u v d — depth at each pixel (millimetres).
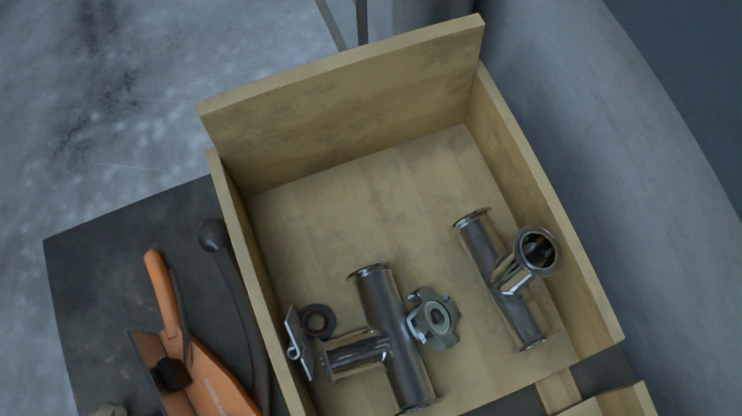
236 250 509
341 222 625
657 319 557
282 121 529
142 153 1654
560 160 666
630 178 528
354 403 557
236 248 510
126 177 1626
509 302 548
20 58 1820
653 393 606
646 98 456
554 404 561
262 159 576
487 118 590
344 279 603
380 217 626
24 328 1463
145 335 569
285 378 468
